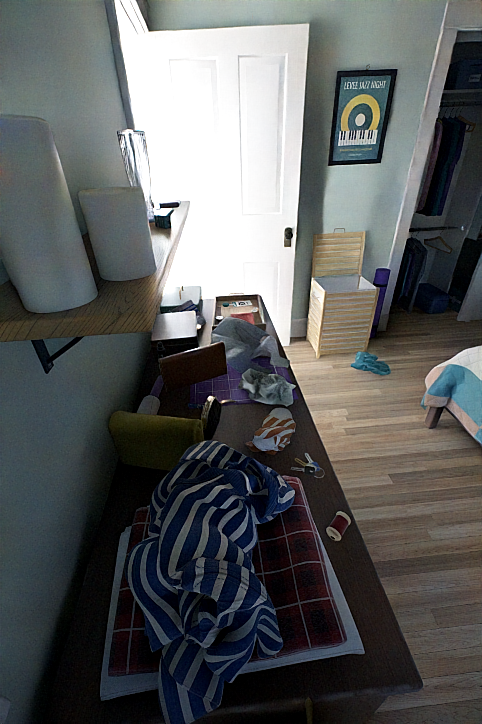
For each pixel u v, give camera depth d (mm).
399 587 1214
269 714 453
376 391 2217
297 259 2560
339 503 600
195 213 2198
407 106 2074
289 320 2648
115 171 962
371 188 2322
